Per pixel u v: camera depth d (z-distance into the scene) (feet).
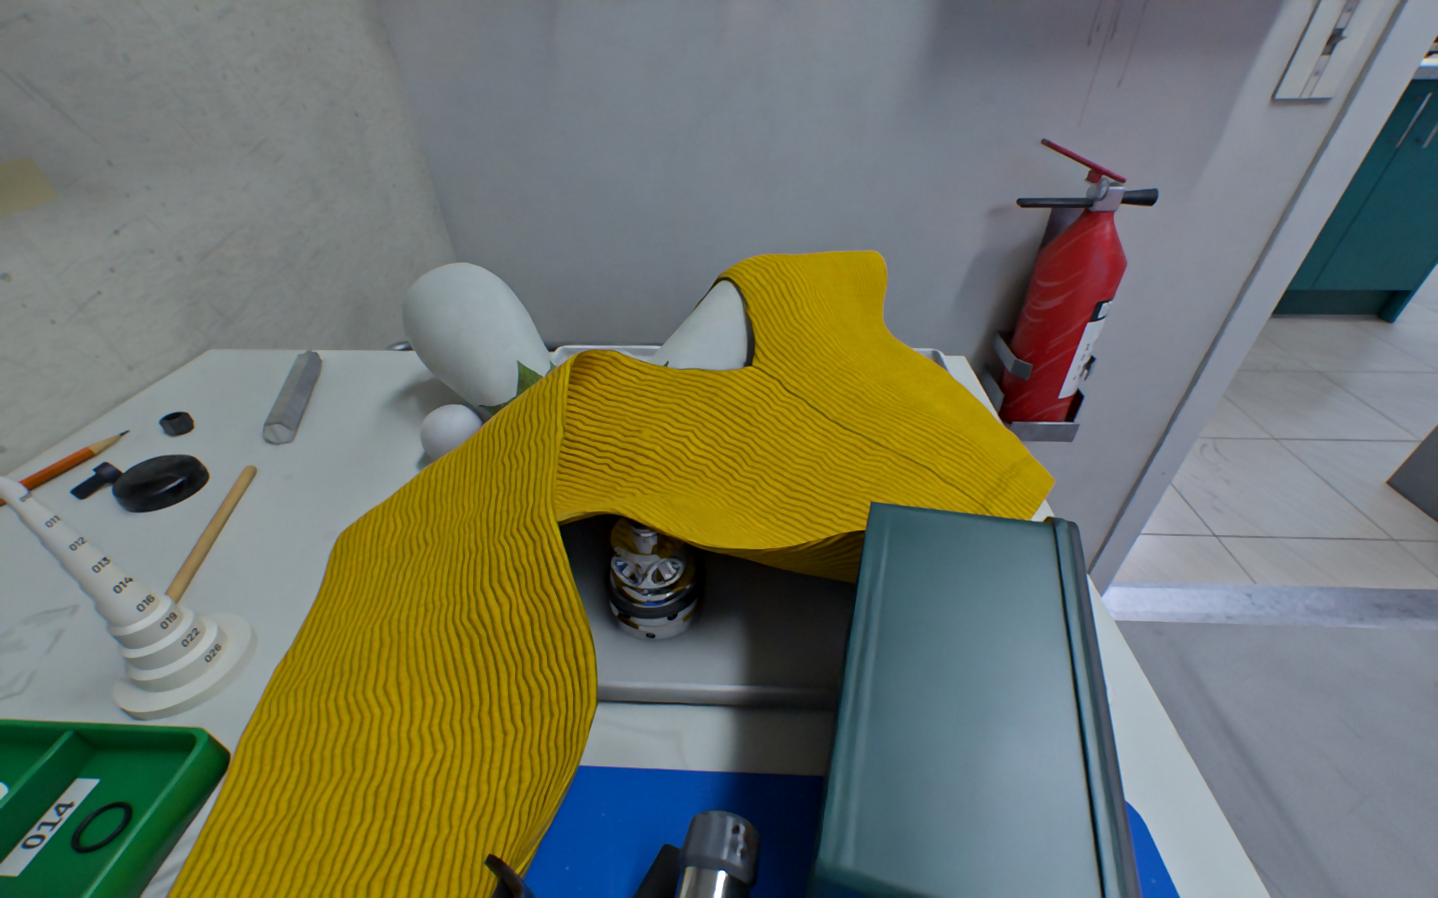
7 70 1.187
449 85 2.475
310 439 1.272
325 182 2.056
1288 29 2.224
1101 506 3.746
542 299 3.056
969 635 0.473
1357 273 7.951
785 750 0.725
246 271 1.747
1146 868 0.612
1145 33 2.253
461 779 0.682
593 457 1.025
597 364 1.063
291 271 1.914
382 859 0.620
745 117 2.495
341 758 0.704
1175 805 0.668
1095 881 0.355
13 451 1.208
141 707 0.762
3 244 1.186
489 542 0.812
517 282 3.005
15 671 0.830
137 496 1.072
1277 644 4.252
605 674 0.797
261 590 0.940
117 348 1.400
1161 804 0.669
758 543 0.812
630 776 0.694
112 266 1.386
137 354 1.445
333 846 0.630
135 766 0.709
